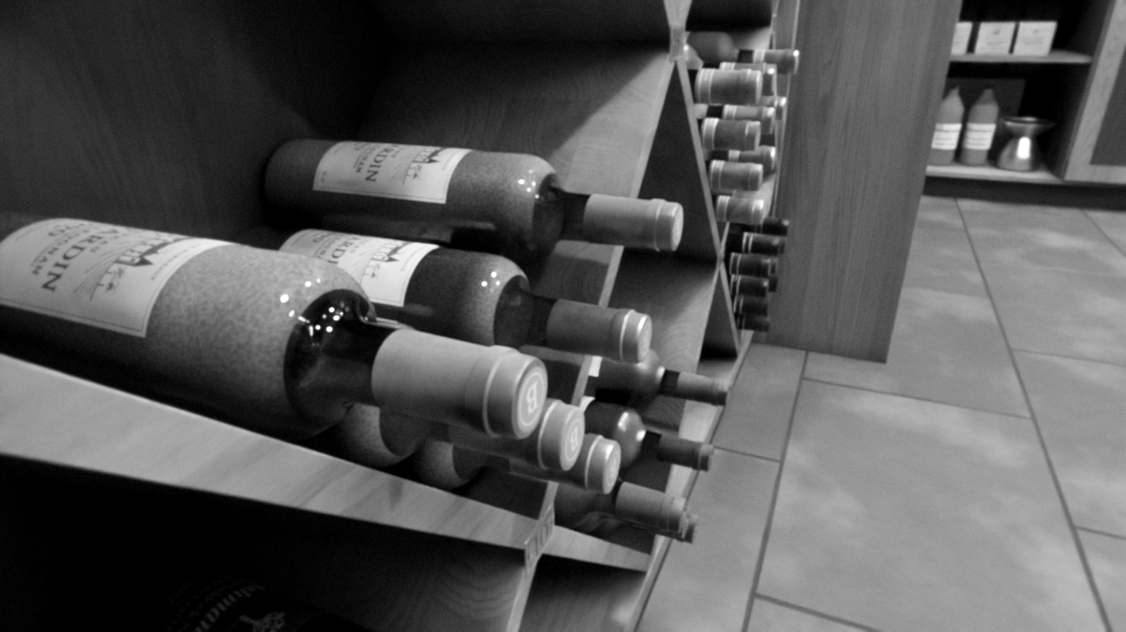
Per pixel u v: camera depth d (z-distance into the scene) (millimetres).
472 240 432
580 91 523
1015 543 948
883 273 1354
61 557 401
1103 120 2287
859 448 1156
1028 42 2378
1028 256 2008
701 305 836
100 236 289
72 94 368
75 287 269
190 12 423
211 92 445
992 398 1294
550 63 543
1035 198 2514
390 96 583
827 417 1244
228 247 274
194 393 249
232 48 455
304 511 457
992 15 2761
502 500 419
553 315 397
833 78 1255
